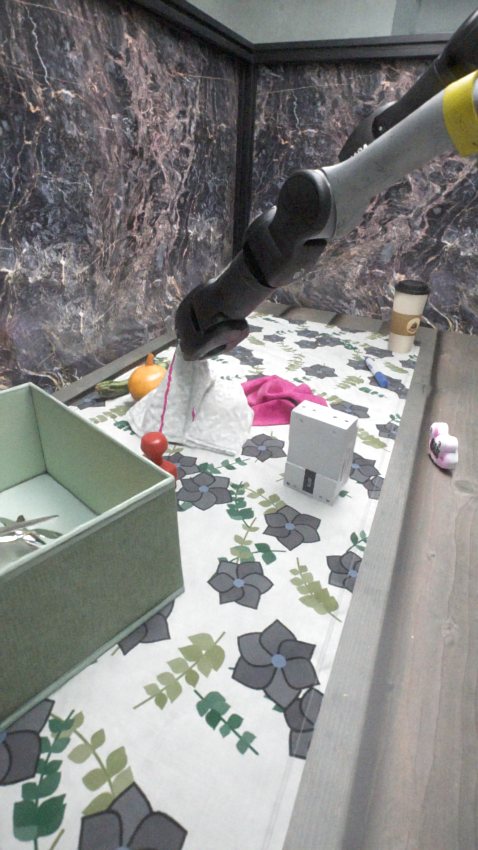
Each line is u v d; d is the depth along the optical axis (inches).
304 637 17.46
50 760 13.52
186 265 48.06
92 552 14.44
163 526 16.65
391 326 44.76
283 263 19.79
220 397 30.47
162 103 38.11
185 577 19.75
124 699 15.14
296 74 47.72
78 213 32.53
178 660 16.43
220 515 23.34
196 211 47.29
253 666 16.36
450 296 50.88
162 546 16.99
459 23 117.21
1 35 24.52
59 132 29.36
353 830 12.46
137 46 33.91
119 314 39.68
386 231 50.70
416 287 41.76
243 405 29.98
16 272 28.93
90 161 32.37
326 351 44.67
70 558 13.84
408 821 12.69
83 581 14.58
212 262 53.28
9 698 13.92
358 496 25.16
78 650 15.49
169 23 35.75
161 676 15.88
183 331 26.69
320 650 17.01
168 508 16.52
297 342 46.57
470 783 13.55
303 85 47.89
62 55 28.23
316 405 24.03
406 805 13.00
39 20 26.31
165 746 13.98
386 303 54.04
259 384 33.67
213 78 44.25
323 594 19.28
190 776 13.32
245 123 50.36
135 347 43.09
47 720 14.47
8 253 28.05
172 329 48.56
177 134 41.07
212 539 21.83
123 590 16.19
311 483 24.50
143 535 15.99
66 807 12.58
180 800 12.82
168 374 28.83
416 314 43.00
